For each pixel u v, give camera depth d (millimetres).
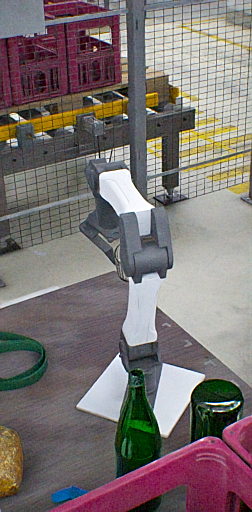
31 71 3394
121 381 1678
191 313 3050
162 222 1395
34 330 1876
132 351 1567
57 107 3553
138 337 1546
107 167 1560
